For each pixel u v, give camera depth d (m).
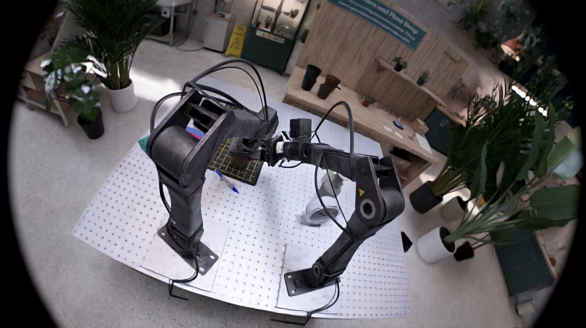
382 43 1.427
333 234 0.731
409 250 1.937
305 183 0.844
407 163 1.836
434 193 2.217
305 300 0.524
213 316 1.015
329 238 0.713
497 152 1.372
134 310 0.830
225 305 1.090
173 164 0.230
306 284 0.541
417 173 1.788
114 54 1.173
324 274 0.459
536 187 2.382
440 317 1.477
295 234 0.677
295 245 0.633
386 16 1.255
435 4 2.402
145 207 0.530
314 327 1.173
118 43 1.030
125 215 0.485
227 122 0.274
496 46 2.549
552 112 0.837
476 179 1.617
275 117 0.586
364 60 1.564
